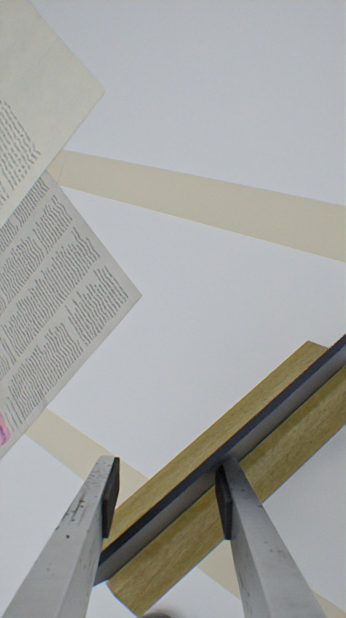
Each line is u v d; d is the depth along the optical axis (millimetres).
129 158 361
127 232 353
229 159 311
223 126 317
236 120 311
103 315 356
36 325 396
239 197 303
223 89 320
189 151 330
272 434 206
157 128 349
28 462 384
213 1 334
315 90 283
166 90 349
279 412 168
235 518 130
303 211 278
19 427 394
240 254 298
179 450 306
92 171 382
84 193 384
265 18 308
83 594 107
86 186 384
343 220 264
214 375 298
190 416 304
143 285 339
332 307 262
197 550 198
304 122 284
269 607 85
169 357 319
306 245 274
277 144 293
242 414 218
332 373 206
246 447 179
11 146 448
